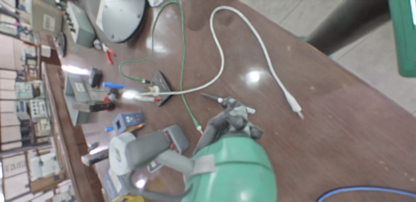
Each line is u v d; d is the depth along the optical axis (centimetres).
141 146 5.6
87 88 61.7
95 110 37.4
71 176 103.2
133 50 36.8
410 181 11.8
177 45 27.3
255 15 18.6
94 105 36.9
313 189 16.2
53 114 129.2
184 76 26.8
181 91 27.2
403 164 12.0
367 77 65.1
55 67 166.2
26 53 182.3
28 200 401.4
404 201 12.1
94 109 37.1
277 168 18.4
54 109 129.4
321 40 40.1
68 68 80.9
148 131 35.3
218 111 23.0
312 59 15.5
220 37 21.8
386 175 12.7
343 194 14.6
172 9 27.5
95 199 105.4
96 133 58.7
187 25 25.5
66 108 141.2
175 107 28.9
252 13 18.8
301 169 16.8
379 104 12.7
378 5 23.3
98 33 50.3
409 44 15.2
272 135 18.5
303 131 16.4
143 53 34.2
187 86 26.5
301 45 15.9
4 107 515.5
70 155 113.7
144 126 36.2
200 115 25.2
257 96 19.2
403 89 58.7
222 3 21.2
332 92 14.7
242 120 8.1
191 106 26.3
